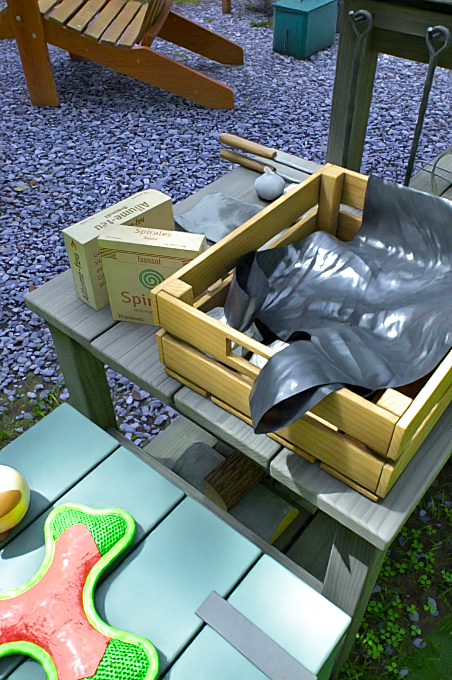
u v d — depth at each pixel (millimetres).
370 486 581
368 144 2257
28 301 831
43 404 1342
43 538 636
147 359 743
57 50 3023
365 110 1211
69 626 538
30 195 2020
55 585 563
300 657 550
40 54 2374
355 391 564
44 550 627
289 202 781
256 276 714
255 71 2785
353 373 573
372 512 588
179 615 578
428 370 582
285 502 1019
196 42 2789
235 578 603
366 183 806
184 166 2143
